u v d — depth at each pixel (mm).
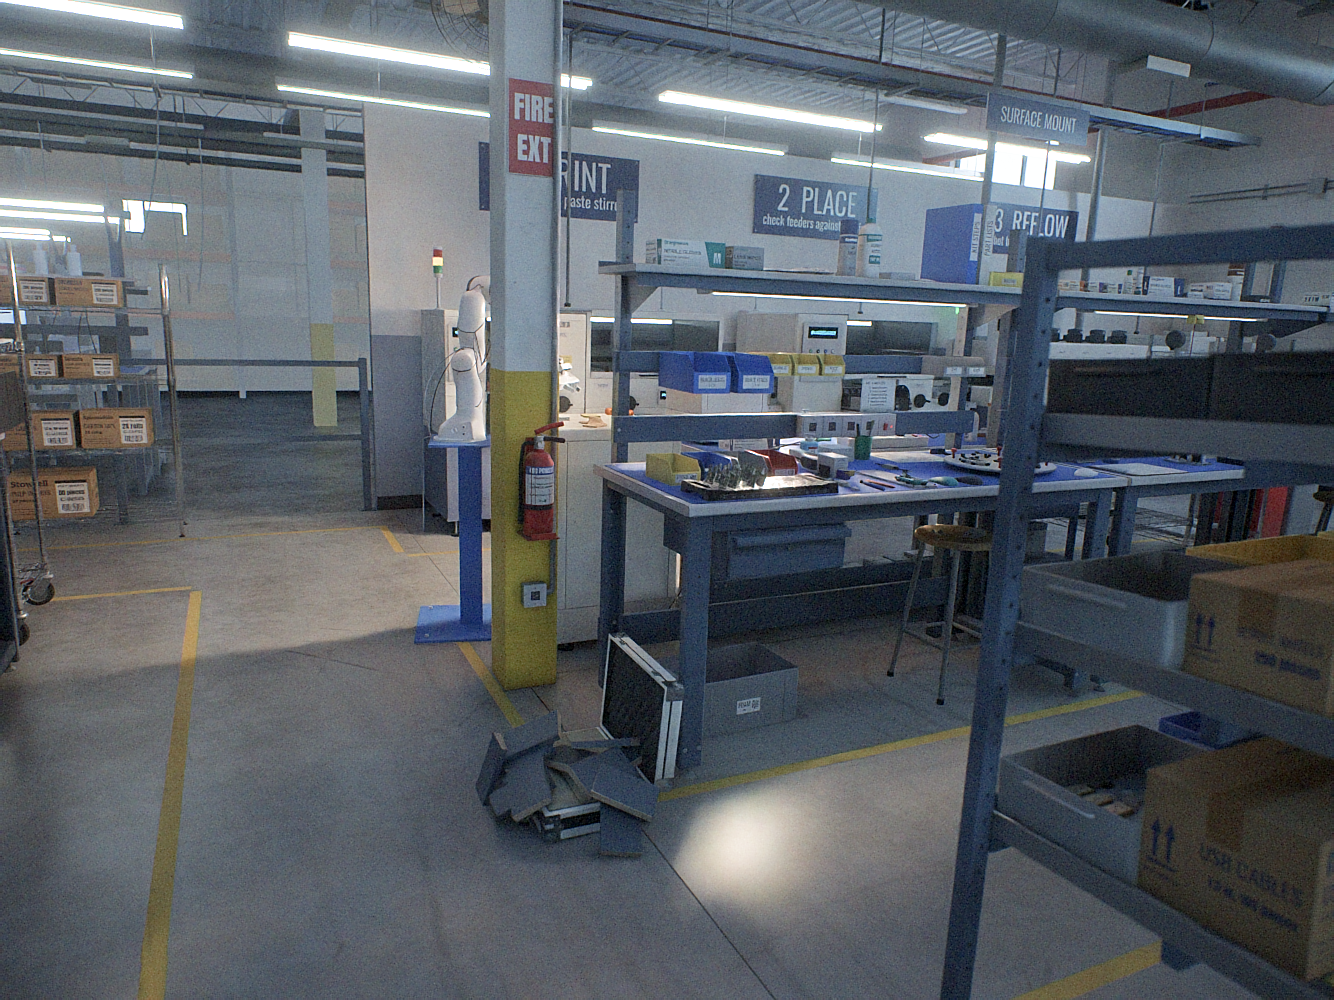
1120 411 1368
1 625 3367
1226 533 4820
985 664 1552
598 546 3705
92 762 2739
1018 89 8410
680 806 2608
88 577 4550
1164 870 1363
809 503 2705
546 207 3056
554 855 2350
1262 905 1231
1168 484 3468
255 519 5899
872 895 2231
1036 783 1559
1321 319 4482
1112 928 2139
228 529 5614
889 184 7562
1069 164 10455
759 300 7254
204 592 4379
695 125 9990
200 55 7894
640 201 6654
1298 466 1175
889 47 8681
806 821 2553
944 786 2775
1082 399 1428
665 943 2034
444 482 5571
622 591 3276
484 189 6146
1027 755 1667
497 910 2126
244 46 11224
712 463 3037
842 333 6526
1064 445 1492
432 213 6044
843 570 4092
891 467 3296
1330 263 8041
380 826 2454
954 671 3708
